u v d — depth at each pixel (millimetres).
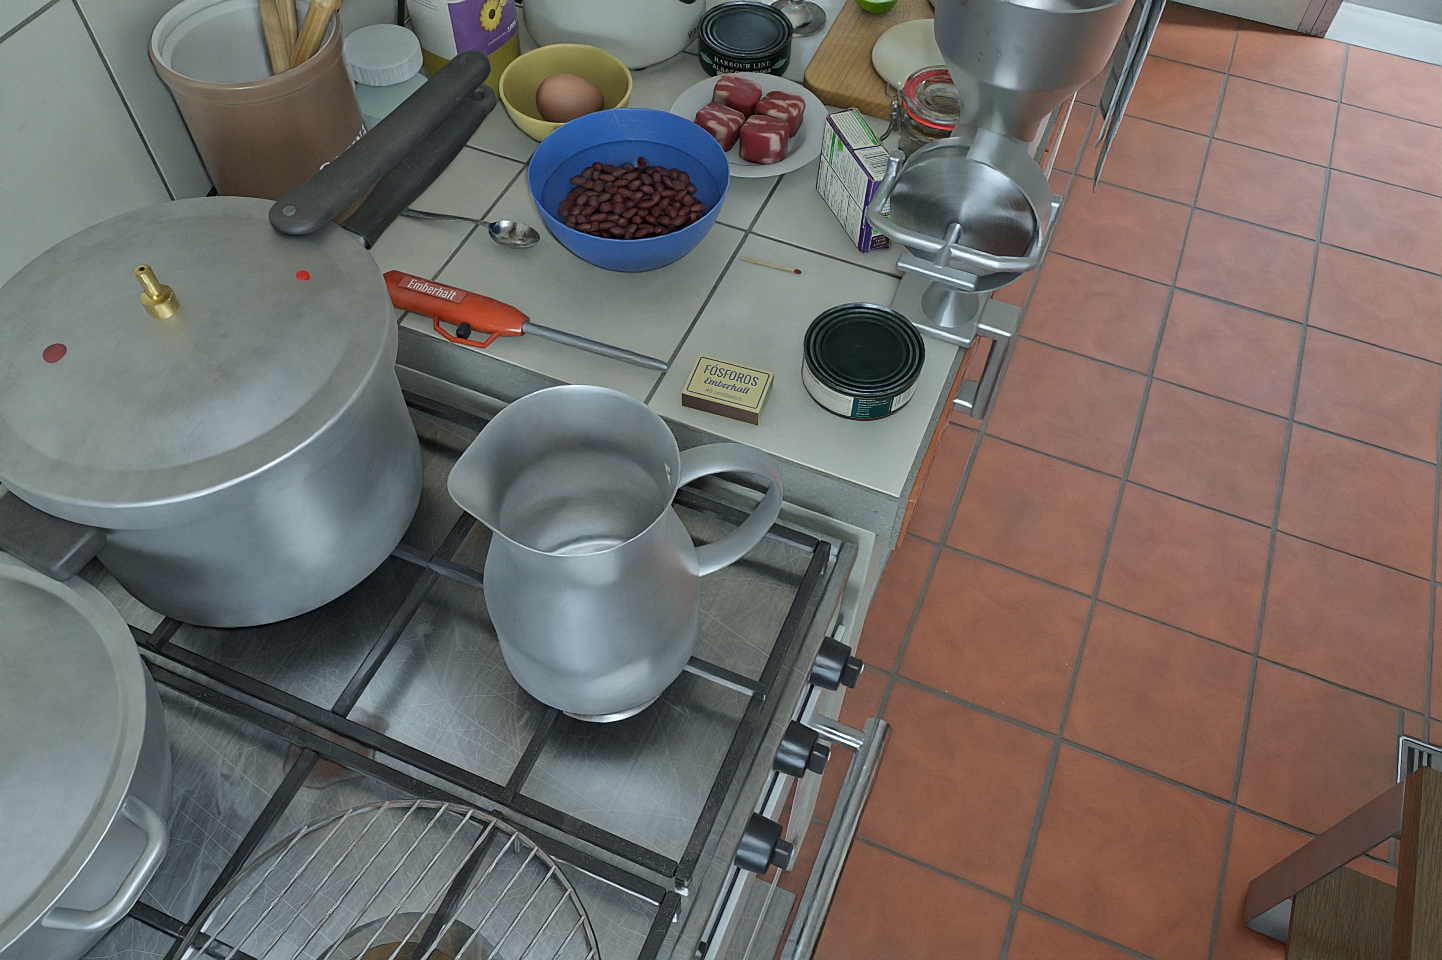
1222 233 2225
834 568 767
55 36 699
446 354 816
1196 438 1920
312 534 640
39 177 721
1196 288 2132
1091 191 2288
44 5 685
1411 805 1115
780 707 706
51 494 553
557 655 603
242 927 627
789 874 1474
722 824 669
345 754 654
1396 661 1682
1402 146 2402
